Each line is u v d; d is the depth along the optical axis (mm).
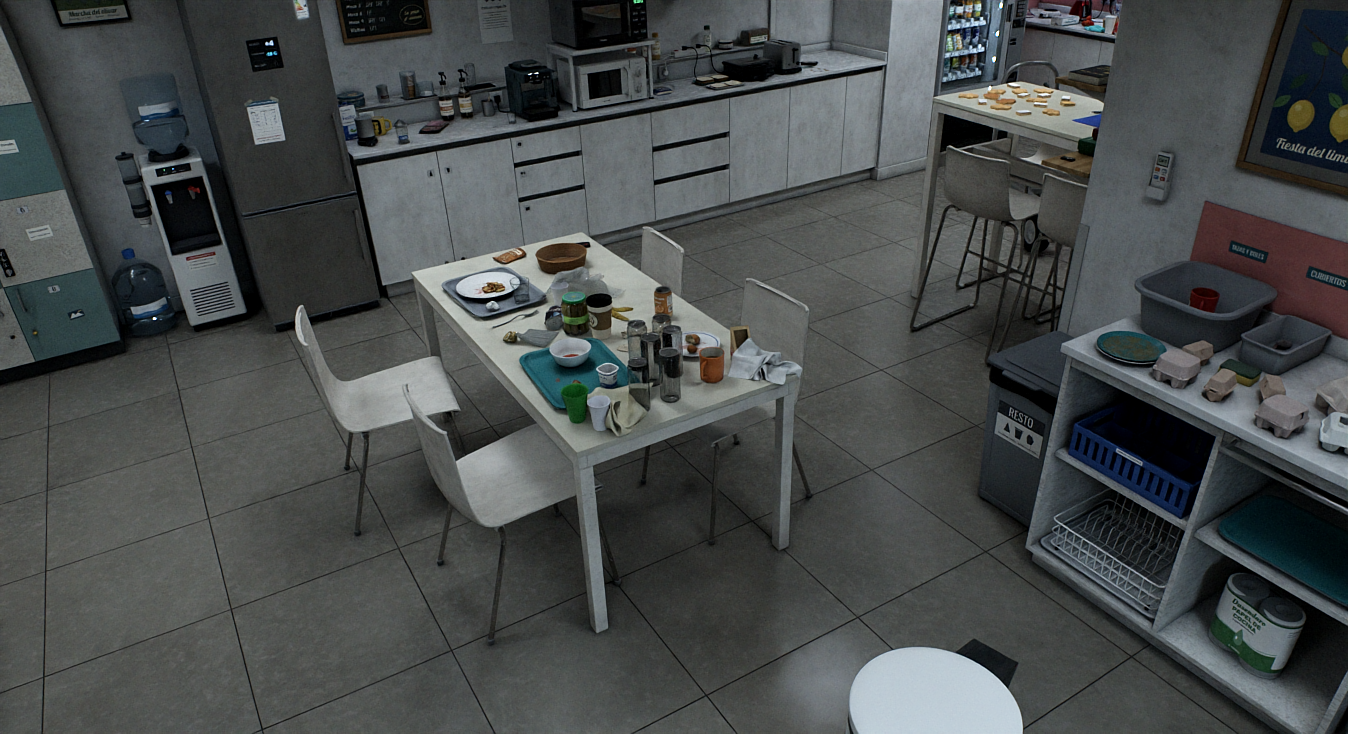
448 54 5482
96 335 4693
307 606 3127
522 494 2941
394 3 5189
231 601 3158
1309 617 2769
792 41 6725
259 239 4705
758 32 6387
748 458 3798
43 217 4338
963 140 7230
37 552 3415
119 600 3174
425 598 3143
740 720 2654
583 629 2989
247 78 4352
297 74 4462
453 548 3366
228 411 4283
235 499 3677
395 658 2908
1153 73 2835
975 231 5925
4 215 4249
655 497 3588
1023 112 4185
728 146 6096
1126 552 3063
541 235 5651
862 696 1867
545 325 3309
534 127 5305
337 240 4918
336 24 5088
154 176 4578
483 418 4148
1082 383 2830
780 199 6587
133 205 4621
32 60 4422
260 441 4047
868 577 3154
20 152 4177
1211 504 2535
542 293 3503
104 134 4719
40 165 4240
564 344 3065
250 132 4464
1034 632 2906
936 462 3728
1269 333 2635
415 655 2916
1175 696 2656
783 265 5562
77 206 4685
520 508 2870
